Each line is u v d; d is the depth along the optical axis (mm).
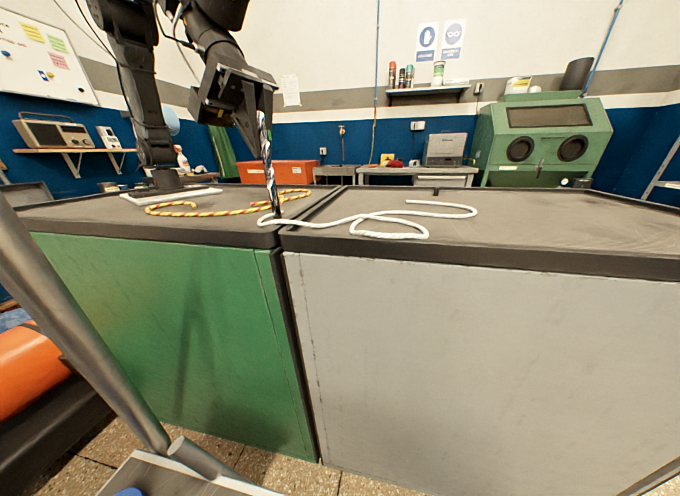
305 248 292
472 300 277
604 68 1919
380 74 2253
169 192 599
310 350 395
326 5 2090
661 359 263
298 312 354
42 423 691
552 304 258
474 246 244
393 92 2159
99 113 1602
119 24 398
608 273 229
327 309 337
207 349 467
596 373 292
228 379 512
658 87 1907
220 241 316
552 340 281
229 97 302
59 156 1427
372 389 413
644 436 328
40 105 1336
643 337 254
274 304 356
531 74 2029
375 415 455
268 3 2169
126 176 1791
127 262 382
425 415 418
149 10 416
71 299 159
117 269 398
